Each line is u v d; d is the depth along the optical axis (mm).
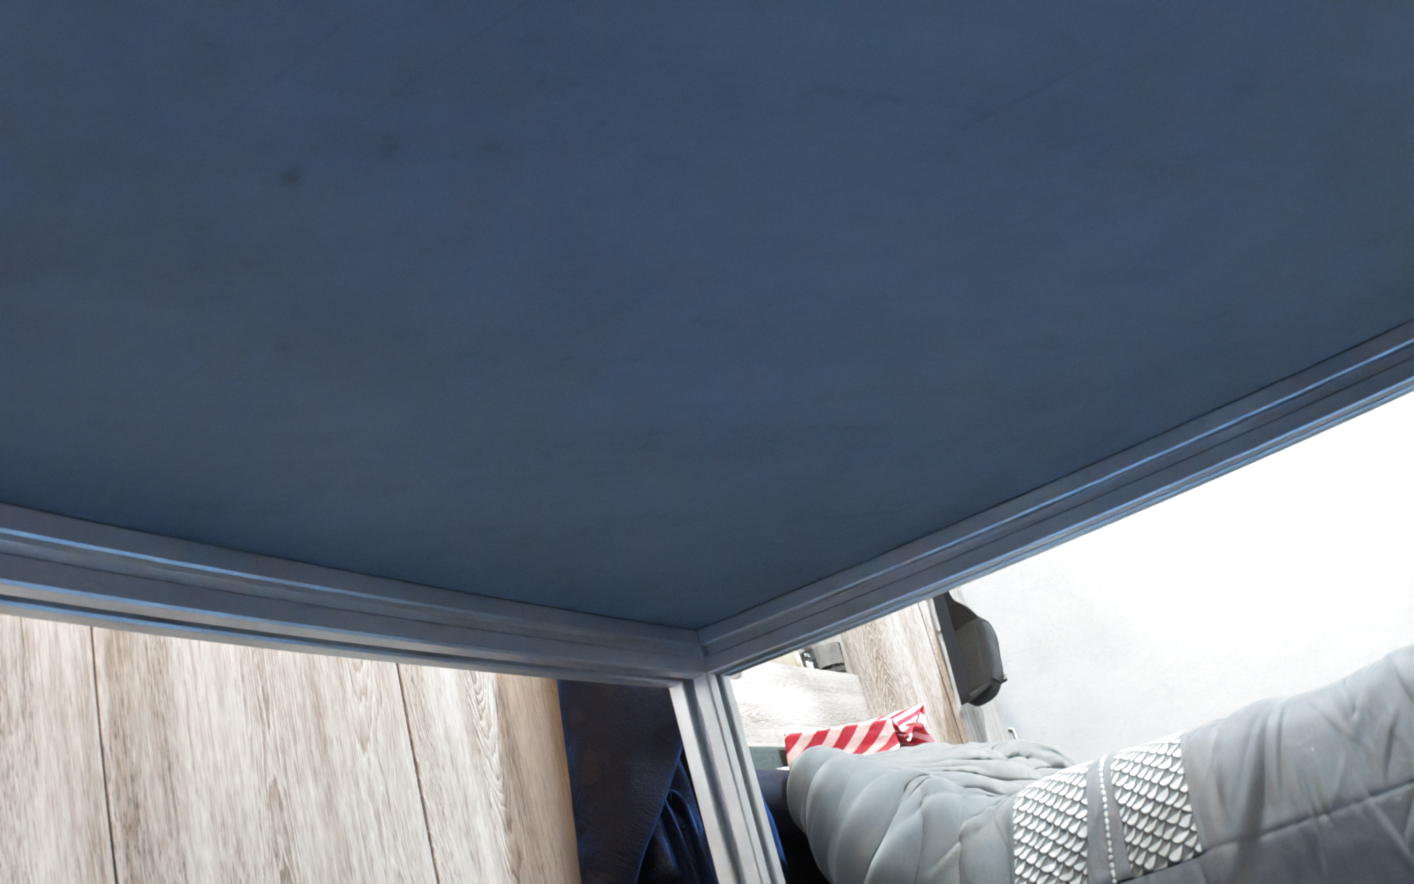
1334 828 1255
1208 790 1349
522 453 585
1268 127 476
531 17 324
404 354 471
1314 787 1288
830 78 382
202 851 983
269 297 411
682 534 756
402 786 1241
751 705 2613
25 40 277
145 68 299
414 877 1195
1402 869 1197
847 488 757
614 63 350
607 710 1457
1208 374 741
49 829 862
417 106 344
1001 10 370
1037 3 370
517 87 349
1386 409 3142
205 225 366
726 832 936
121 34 286
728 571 856
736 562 841
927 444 721
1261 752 1345
